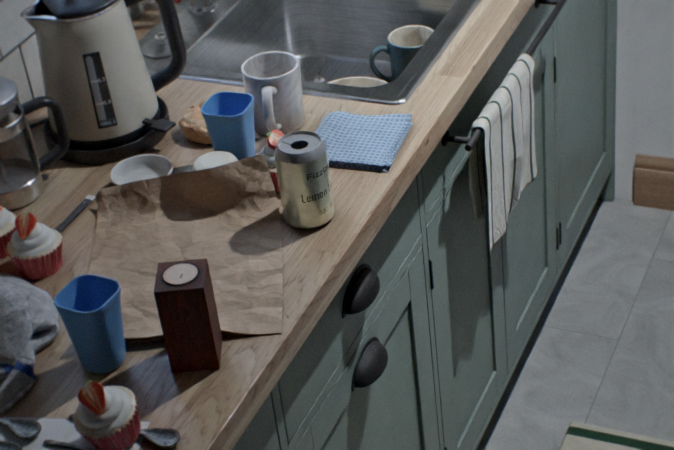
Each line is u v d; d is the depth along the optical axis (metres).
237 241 1.785
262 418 1.689
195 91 2.126
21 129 1.860
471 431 2.541
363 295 1.881
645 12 3.074
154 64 2.208
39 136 2.061
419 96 2.045
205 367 1.580
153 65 2.205
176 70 2.040
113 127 1.962
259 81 1.940
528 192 2.676
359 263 1.905
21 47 2.087
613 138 3.268
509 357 2.708
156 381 1.576
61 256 1.775
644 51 3.128
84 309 1.603
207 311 1.535
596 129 3.120
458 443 2.490
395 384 2.136
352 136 1.952
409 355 2.176
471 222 2.369
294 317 1.646
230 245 1.779
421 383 2.233
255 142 1.985
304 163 1.729
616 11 3.091
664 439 2.702
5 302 1.613
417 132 1.962
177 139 2.014
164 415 1.528
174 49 2.025
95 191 1.920
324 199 1.771
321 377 1.842
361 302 1.878
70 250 1.809
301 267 1.726
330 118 1.988
